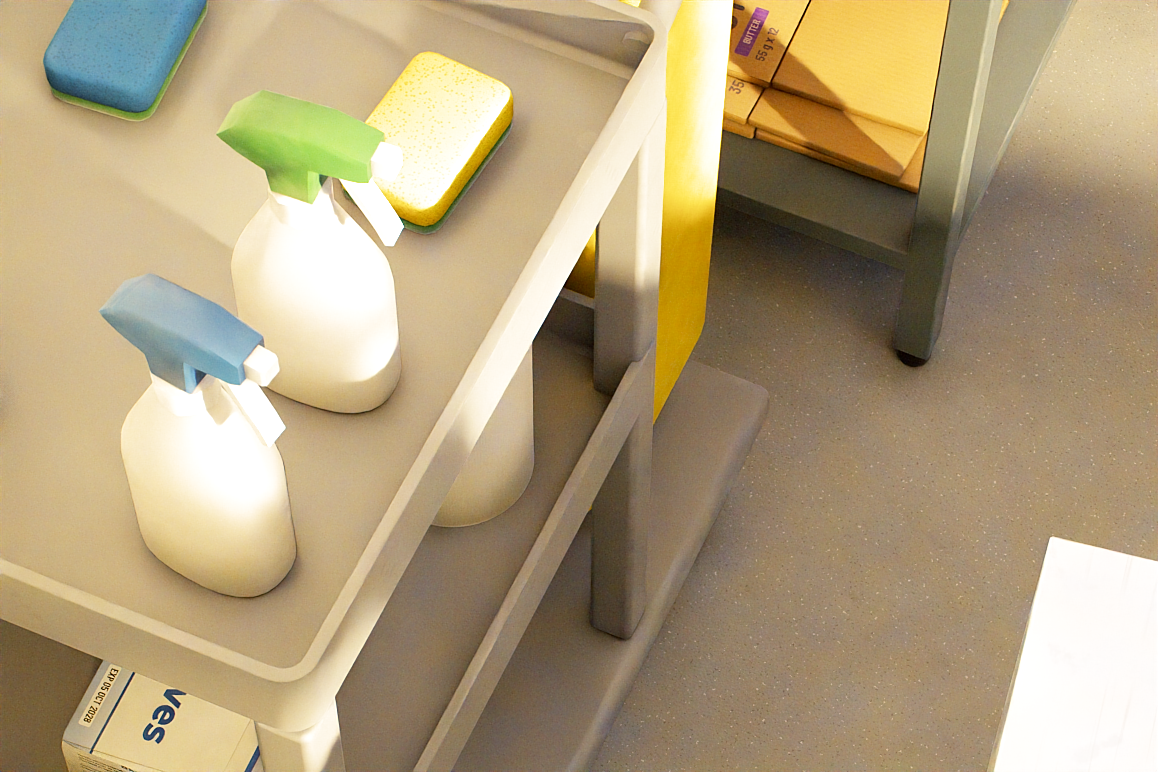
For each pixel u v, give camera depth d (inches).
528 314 69.26
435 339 70.09
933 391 109.30
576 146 72.94
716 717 102.58
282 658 65.93
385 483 68.17
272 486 63.64
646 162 75.03
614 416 81.84
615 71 74.04
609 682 95.86
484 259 71.23
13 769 78.26
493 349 67.56
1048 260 112.32
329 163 61.67
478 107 71.73
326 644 63.80
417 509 66.50
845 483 107.26
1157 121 115.68
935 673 103.78
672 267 90.54
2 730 78.77
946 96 96.42
